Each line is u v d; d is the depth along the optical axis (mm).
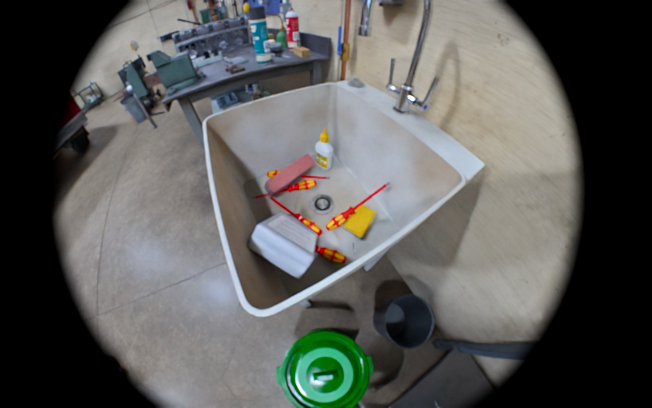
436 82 343
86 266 878
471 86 324
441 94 406
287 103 581
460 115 385
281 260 344
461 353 533
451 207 524
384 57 508
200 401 535
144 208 1266
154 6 3169
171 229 1159
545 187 242
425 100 392
